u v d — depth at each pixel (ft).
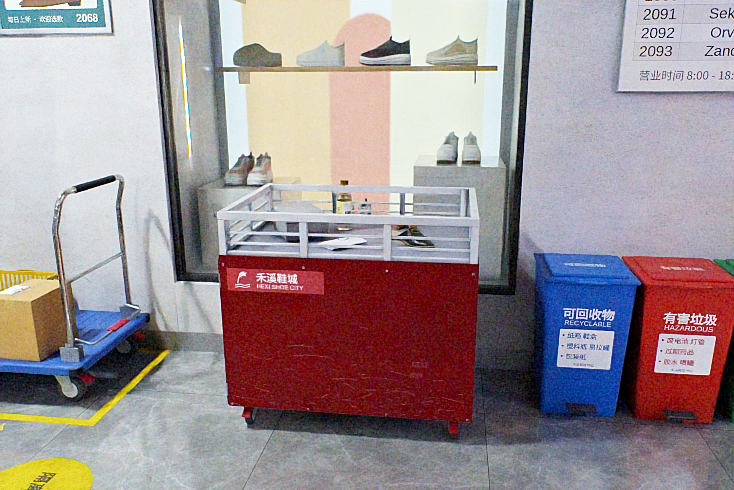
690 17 7.717
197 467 7.047
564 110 8.300
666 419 7.927
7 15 8.995
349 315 7.164
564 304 7.668
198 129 10.492
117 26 8.836
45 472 6.961
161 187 9.378
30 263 10.030
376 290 7.039
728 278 7.445
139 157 9.302
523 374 9.210
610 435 7.645
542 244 8.806
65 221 9.748
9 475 6.913
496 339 9.270
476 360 9.390
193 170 10.346
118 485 6.741
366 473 6.930
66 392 8.409
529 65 8.272
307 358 7.382
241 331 7.410
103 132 9.278
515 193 8.770
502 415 8.102
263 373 7.516
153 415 8.131
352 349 7.270
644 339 7.672
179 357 9.806
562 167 8.494
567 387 7.993
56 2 8.846
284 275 7.144
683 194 8.368
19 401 8.493
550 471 6.954
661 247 8.589
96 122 9.253
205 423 7.939
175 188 9.481
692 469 6.981
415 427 7.833
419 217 6.776
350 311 7.149
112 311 9.954
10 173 9.664
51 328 8.379
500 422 7.932
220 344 9.924
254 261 7.153
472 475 6.889
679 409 7.871
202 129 10.657
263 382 7.548
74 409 8.284
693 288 7.292
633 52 7.909
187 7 9.915
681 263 8.043
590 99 8.219
